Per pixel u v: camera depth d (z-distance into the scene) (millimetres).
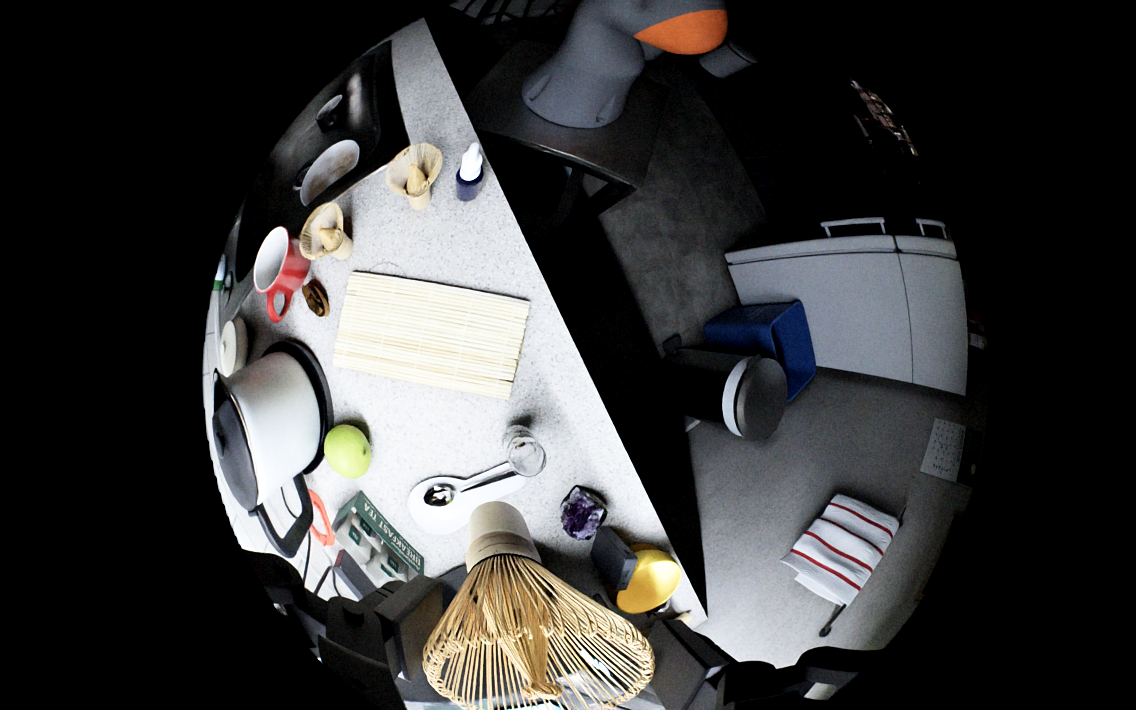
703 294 1614
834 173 2133
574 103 498
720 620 640
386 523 371
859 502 629
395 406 376
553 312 439
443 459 407
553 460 463
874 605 351
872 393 1034
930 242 486
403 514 390
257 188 193
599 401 477
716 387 1188
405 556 355
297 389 257
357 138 398
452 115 339
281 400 215
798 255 1186
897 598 289
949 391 601
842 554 540
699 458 1330
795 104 1904
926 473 533
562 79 437
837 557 544
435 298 374
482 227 390
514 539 120
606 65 385
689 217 1540
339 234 269
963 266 397
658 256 1500
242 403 136
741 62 1205
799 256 1182
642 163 639
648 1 158
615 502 507
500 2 612
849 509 634
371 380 360
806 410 1224
